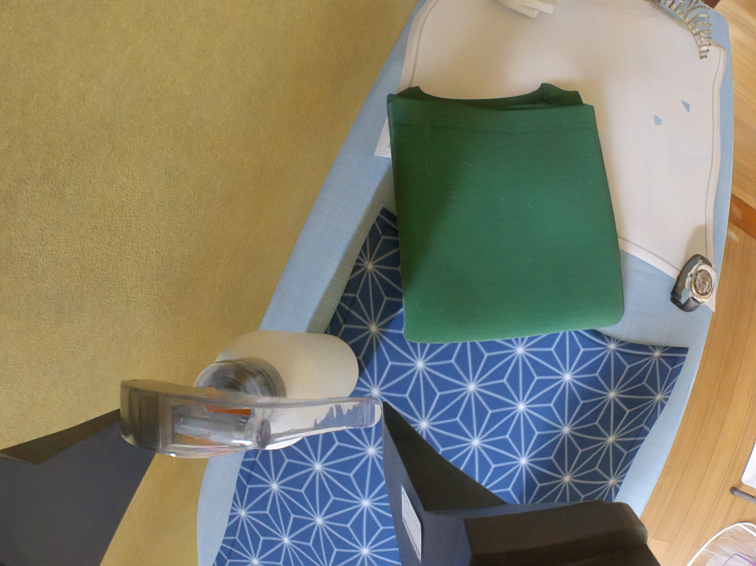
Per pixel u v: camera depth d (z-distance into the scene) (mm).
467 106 265
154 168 187
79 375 179
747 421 912
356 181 276
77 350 173
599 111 272
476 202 250
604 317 232
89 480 78
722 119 266
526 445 244
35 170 116
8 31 78
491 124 260
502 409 247
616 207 260
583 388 245
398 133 251
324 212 274
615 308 231
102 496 81
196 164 221
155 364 257
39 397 151
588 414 242
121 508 88
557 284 239
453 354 254
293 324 265
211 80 198
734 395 930
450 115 256
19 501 55
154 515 323
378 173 276
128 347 219
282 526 244
